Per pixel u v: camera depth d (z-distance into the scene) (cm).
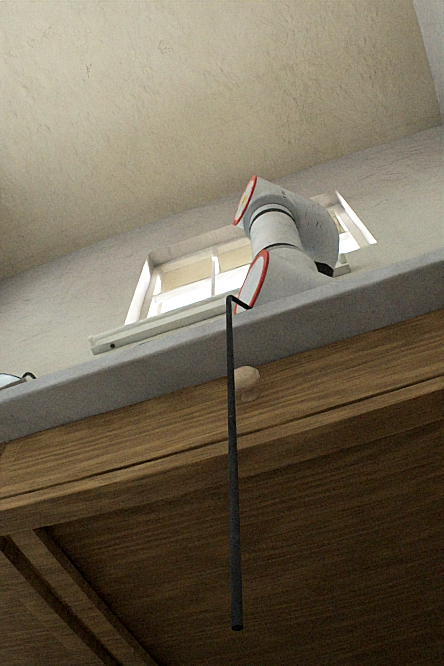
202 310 249.6
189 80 391.2
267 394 57.8
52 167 420.4
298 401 54.9
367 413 50.3
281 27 373.3
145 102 398.4
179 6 366.1
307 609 69.1
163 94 395.8
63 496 55.2
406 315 60.7
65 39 375.2
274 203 108.2
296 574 65.4
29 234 446.1
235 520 32.5
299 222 111.3
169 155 417.5
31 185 426.8
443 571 66.0
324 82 391.7
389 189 316.1
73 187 428.3
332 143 413.3
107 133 408.8
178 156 417.9
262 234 95.8
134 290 317.1
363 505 59.8
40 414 66.9
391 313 60.6
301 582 66.2
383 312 60.5
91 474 56.4
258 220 103.1
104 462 57.3
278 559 64.0
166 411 61.7
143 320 253.5
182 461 53.4
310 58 383.6
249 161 420.1
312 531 61.7
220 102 398.9
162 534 61.8
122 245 413.0
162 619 70.0
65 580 61.9
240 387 56.0
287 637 72.3
